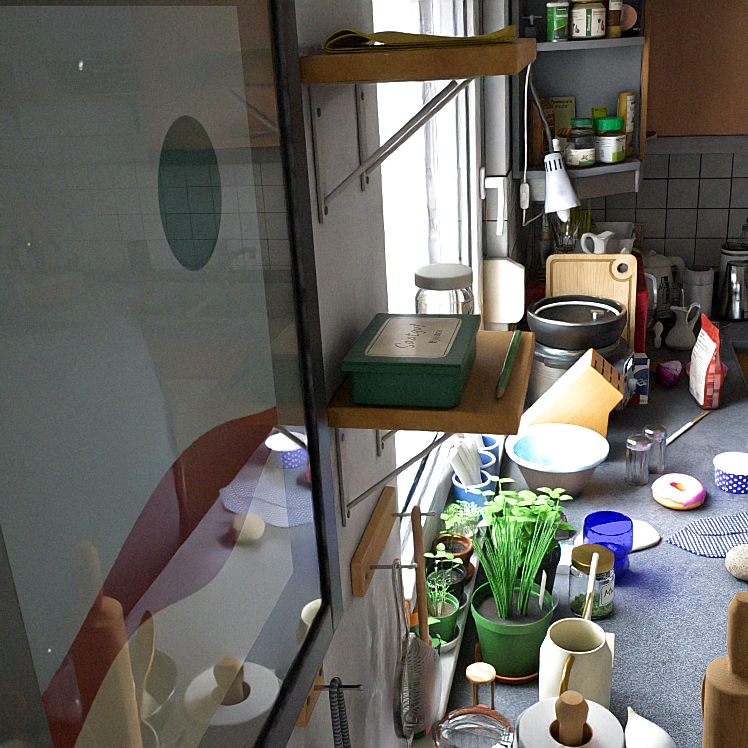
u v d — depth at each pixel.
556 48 2.071
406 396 0.705
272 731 0.546
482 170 2.023
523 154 2.304
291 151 0.550
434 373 0.689
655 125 2.759
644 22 2.237
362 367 0.701
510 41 0.621
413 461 0.751
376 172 0.866
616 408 2.123
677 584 1.557
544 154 2.255
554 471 1.767
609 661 1.220
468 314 0.795
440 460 1.690
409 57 0.610
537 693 1.327
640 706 1.289
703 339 2.239
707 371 2.181
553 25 2.063
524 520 1.400
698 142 2.752
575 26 2.082
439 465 1.673
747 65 2.642
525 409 2.282
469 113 1.963
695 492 1.775
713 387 2.282
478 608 1.372
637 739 1.140
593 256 2.262
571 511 1.806
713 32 2.631
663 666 1.365
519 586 1.407
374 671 0.921
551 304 2.226
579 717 0.855
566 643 1.293
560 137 2.343
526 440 1.926
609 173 2.205
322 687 0.670
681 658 1.379
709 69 2.669
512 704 1.309
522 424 2.048
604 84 2.308
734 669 0.811
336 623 0.678
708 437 2.077
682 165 3.082
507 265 2.136
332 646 0.763
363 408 0.714
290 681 0.585
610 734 0.872
